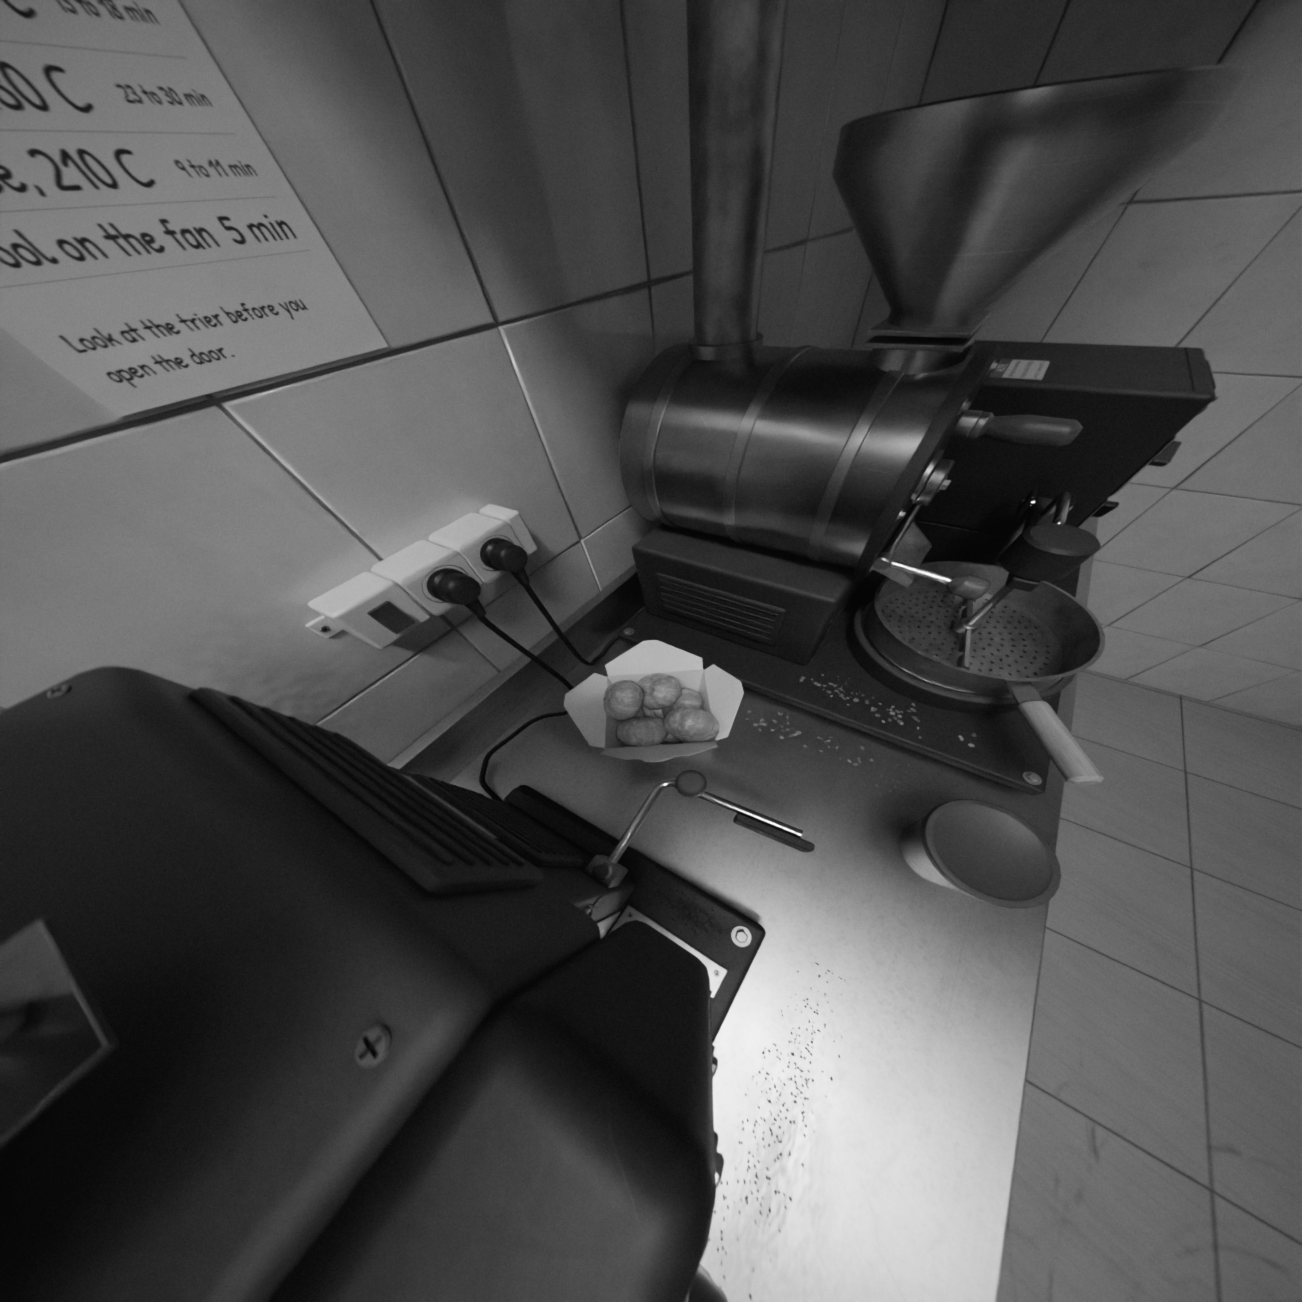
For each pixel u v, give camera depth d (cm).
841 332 86.8
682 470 39.6
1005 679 42.7
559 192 29.8
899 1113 30.5
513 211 28.1
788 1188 28.6
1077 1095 76.7
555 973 10.2
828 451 32.8
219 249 19.2
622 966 12.3
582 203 31.5
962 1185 28.1
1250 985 85.0
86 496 19.7
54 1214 6.2
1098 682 136.3
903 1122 30.2
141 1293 5.7
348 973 8.0
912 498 34.7
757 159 26.8
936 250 23.6
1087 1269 64.6
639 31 28.9
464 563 34.3
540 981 9.6
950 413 28.4
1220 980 85.9
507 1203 5.8
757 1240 27.2
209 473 22.6
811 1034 33.6
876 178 21.7
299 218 20.6
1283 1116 73.4
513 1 23.1
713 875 42.0
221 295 19.9
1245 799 109.0
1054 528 38.9
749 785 48.1
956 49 60.4
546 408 37.9
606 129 30.3
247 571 26.1
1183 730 123.2
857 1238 27.0
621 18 27.9
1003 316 80.6
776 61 23.9
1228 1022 81.7
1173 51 53.6
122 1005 7.9
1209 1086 76.3
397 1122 6.8
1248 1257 64.4
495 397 33.5
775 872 41.8
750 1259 26.8
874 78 53.1
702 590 51.1
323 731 19.5
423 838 12.1
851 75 49.2
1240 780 112.3
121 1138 6.7
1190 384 41.2
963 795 45.6
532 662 52.4
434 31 21.3
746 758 50.4
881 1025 33.7
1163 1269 64.2
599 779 49.9
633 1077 7.2
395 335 26.2
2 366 16.5
